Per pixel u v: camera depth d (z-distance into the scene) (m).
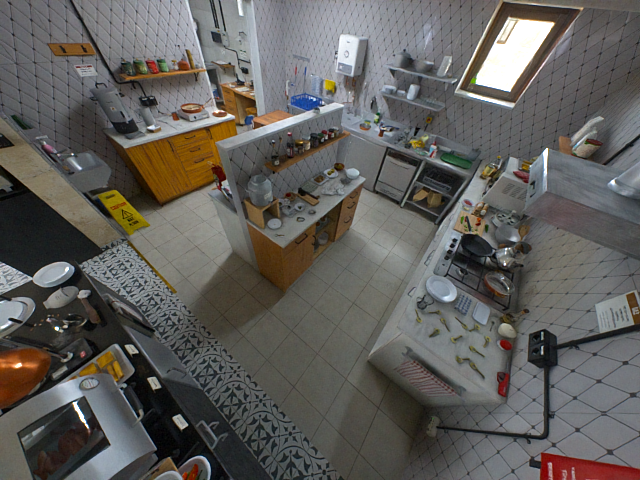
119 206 2.448
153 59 2.516
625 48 1.873
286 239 1.664
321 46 3.355
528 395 0.988
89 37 2.093
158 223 2.787
